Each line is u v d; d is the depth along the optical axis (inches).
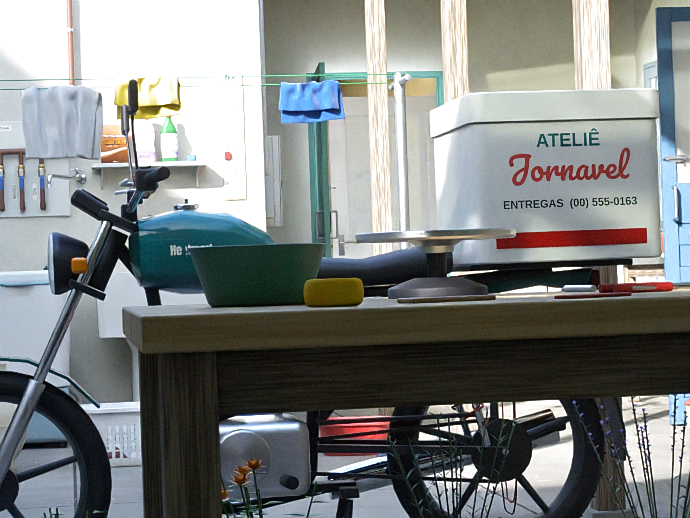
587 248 179.96
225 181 371.94
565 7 459.36
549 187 179.41
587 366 77.24
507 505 238.90
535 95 178.96
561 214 179.58
